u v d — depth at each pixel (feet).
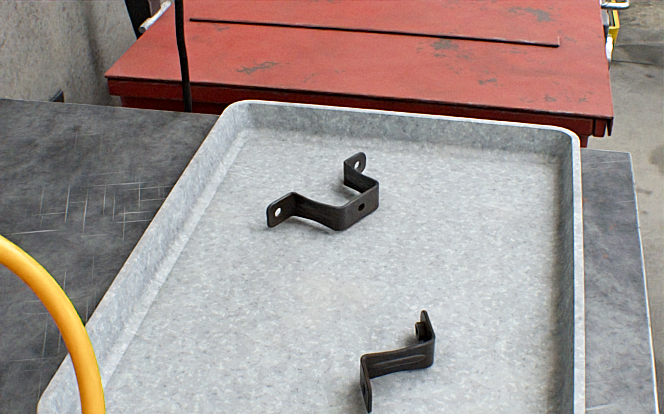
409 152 2.571
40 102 2.883
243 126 2.656
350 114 2.595
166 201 2.216
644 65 9.792
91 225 2.303
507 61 3.043
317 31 3.268
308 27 3.291
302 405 1.771
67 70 3.365
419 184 2.432
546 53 3.098
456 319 1.978
